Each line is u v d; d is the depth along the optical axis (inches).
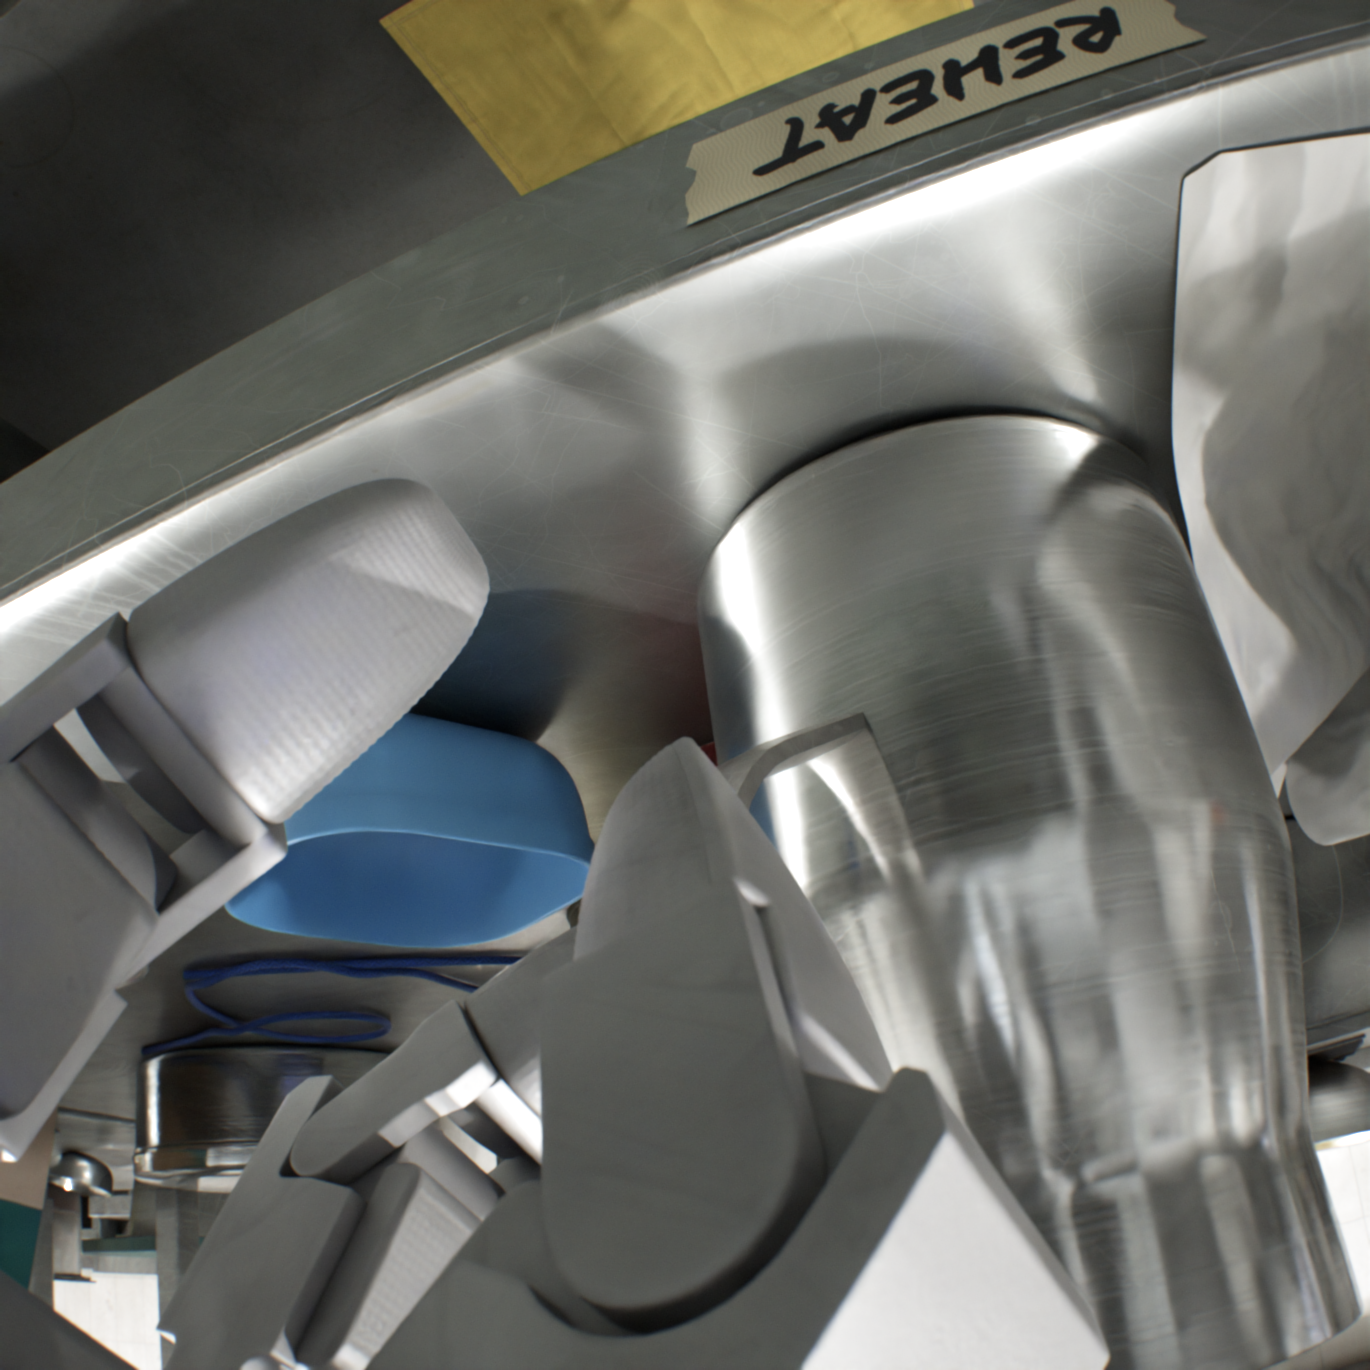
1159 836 7.34
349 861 14.45
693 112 33.53
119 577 9.77
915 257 7.73
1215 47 6.64
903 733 8.01
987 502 8.63
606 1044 2.42
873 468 9.03
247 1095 26.26
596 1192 2.06
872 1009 7.64
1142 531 8.88
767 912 2.74
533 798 12.28
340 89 31.06
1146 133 6.87
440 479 9.25
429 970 22.30
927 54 7.66
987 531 8.50
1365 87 6.51
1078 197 7.34
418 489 4.24
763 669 9.14
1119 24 7.04
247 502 9.14
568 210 8.54
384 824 10.98
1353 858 19.87
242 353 9.68
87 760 12.81
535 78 31.78
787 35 31.41
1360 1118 91.20
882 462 9.02
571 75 31.85
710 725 13.91
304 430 8.75
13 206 32.11
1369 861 19.71
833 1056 2.46
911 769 7.87
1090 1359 2.14
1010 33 7.42
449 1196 4.39
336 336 9.13
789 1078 2.10
